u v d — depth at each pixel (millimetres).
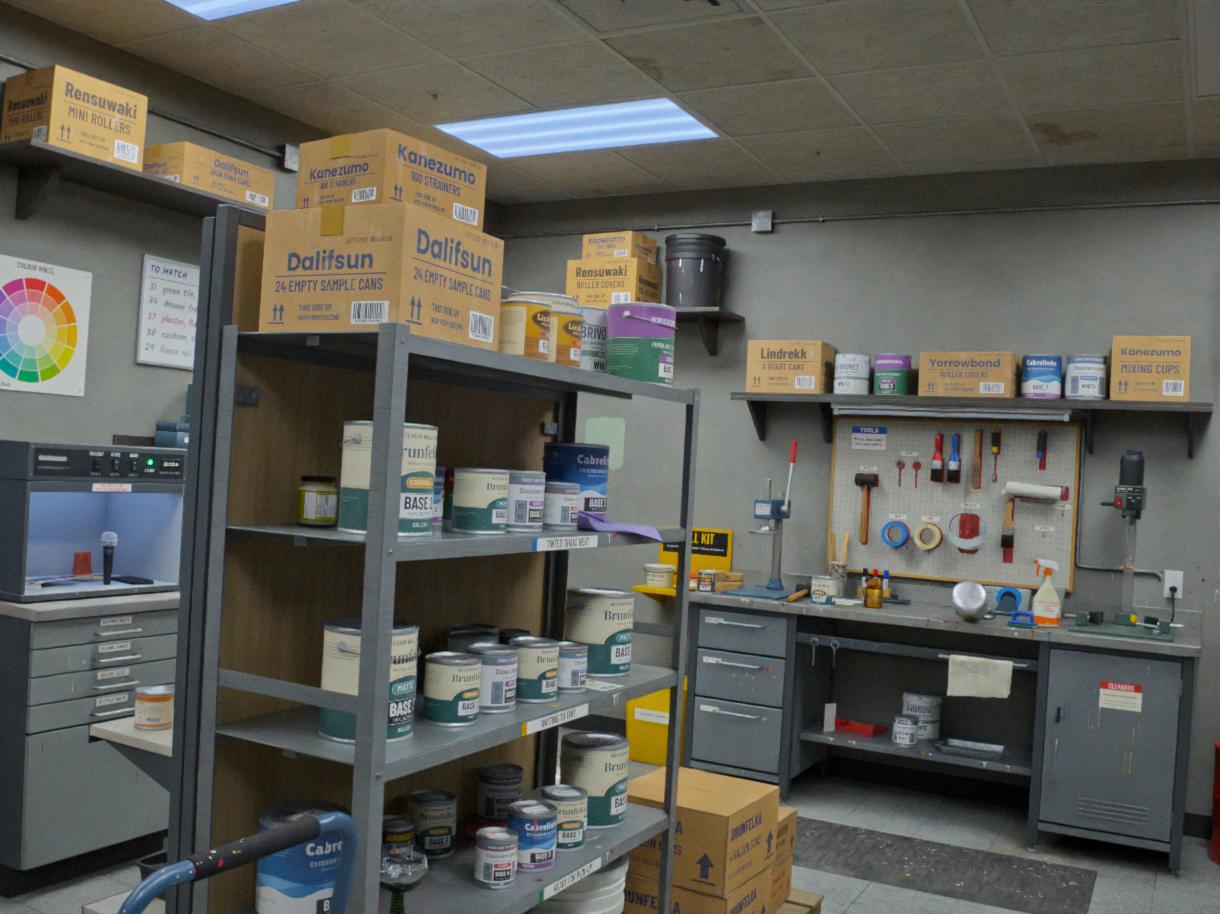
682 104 4493
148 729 2147
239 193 4288
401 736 1962
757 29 3689
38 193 3749
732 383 5713
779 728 4862
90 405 4114
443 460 2584
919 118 4488
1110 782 4223
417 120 4913
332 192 1949
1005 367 4846
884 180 5380
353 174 1922
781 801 4860
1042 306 5013
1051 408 4767
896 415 5118
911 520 5230
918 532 5151
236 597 2047
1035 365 4814
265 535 2079
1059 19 3438
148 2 3702
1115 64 3764
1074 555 4891
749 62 3994
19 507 3383
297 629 2189
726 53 3921
